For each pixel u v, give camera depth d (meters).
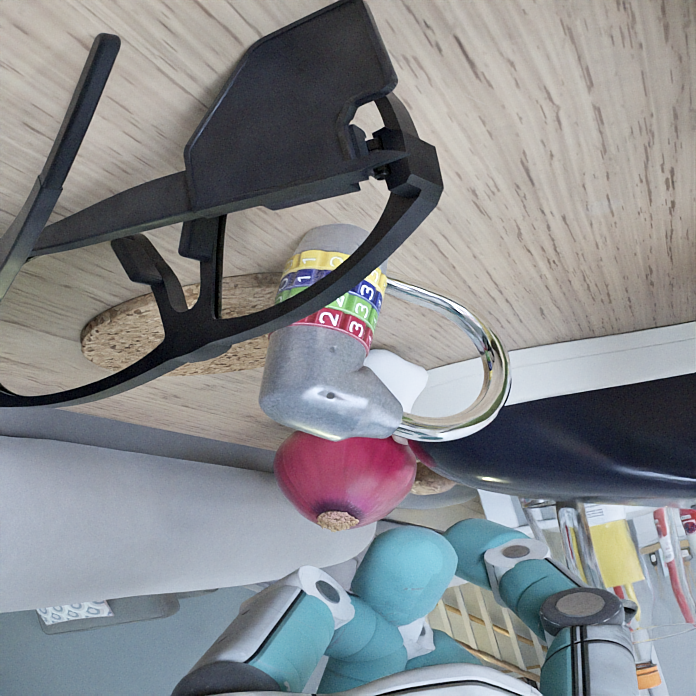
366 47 0.155
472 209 0.269
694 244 0.339
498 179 0.251
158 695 4.440
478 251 0.305
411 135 0.156
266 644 0.165
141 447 0.588
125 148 0.199
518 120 0.219
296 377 0.230
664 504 0.477
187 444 0.629
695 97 0.221
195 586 0.625
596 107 0.219
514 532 0.246
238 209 0.164
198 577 0.570
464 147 0.228
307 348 0.234
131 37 0.160
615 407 0.448
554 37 0.185
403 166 0.152
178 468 0.535
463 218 0.274
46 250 0.188
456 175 0.244
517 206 0.272
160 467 0.514
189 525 0.515
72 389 0.217
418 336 0.396
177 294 0.211
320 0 0.160
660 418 0.446
